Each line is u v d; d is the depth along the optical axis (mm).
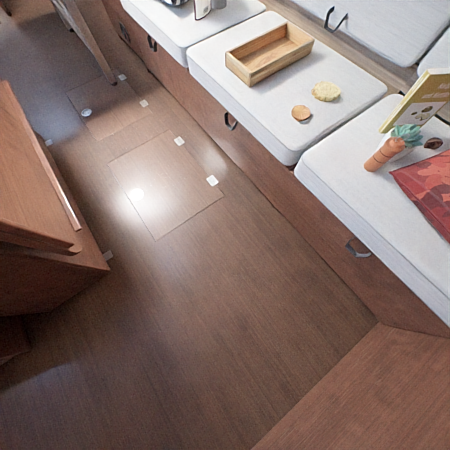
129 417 757
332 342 827
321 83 695
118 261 966
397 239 518
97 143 1225
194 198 1077
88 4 1783
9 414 768
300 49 720
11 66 1503
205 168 1143
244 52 750
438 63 607
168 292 911
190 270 944
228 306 885
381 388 578
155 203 1072
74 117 1306
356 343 824
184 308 886
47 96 1381
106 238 1009
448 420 414
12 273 575
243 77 708
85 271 811
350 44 819
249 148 871
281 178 799
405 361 601
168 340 844
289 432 666
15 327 838
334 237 736
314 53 779
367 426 513
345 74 732
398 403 511
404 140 524
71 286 836
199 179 1118
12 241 434
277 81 727
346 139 631
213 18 876
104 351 835
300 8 893
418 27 597
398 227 528
